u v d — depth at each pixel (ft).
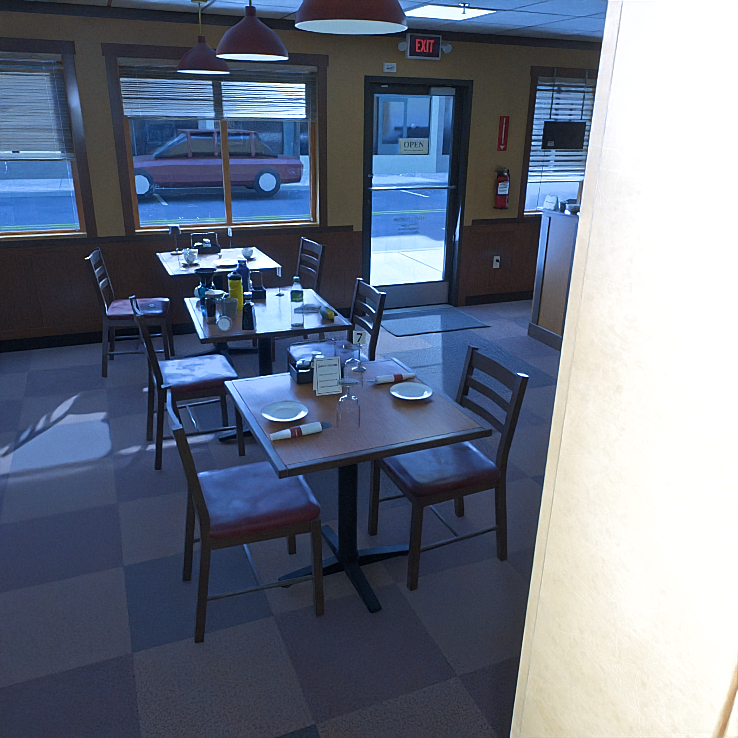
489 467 8.437
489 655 7.452
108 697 6.827
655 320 1.144
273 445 6.883
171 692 6.900
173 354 16.387
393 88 18.175
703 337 1.056
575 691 1.498
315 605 7.919
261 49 9.620
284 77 16.831
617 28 1.163
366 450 6.815
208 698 6.837
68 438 12.190
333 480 10.958
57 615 7.920
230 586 8.460
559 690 1.557
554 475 1.497
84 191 15.864
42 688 6.918
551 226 16.990
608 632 1.364
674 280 1.095
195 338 17.707
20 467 11.173
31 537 9.353
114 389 14.371
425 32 17.686
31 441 12.054
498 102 19.223
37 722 6.533
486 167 19.805
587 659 1.442
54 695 6.838
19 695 6.830
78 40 14.781
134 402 13.748
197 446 11.988
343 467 8.124
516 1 13.134
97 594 8.276
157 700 6.803
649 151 1.111
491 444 12.266
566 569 1.472
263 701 6.814
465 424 7.435
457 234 20.294
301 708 6.742
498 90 19.093
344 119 17.675
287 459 6.609
